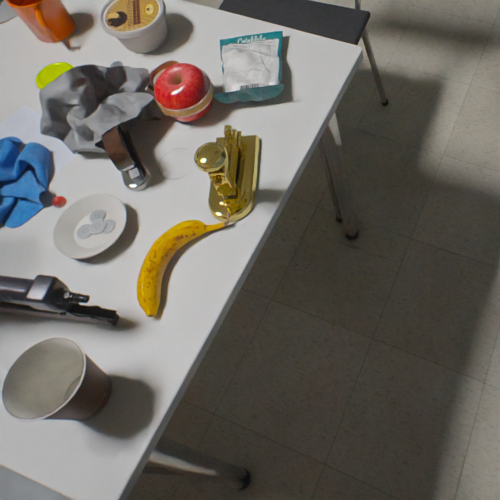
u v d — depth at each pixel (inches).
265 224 35.79
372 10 87.38
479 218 67.33
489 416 55.81
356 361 59.21
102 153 39.42
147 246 35.40
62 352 29.36
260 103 41.12
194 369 31.79
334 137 49.71
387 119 75.95
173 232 34.51
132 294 33.77
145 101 38.67
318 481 53.65
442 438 54.99
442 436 55.08
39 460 29.38
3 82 43.40
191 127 40.25
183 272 34.34
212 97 39.84
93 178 38.34
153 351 31.90
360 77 80.19
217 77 42.68
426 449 54.57
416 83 79.07
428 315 61.40
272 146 39.01
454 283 63.18
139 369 31.42
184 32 45.43
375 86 79.16
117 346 32.17
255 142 38.57
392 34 84.41
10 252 35.70
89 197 36.48
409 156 72.58
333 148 50.94
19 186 37.58
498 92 77.45
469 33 83.70
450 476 53.30
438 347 59.54
